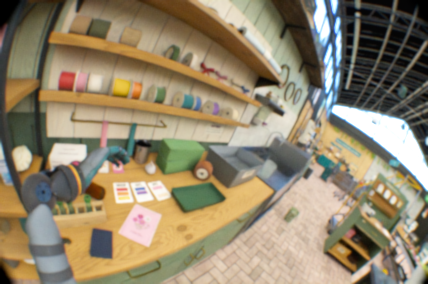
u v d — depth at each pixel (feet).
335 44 6.771
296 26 3.006
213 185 2.683
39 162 1.088
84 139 1.781
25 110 0.787
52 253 0.223
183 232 1.615
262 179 3.955
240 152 4.024
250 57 2.506
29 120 0.892
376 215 4.503
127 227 1.303
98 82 1.292
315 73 5.516
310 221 8.106
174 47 1.732
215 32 1.884
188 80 2.526
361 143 25.965
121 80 1.537
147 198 1.828
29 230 0.180
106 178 1.734
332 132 31.784
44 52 0.659
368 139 24.956
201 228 1.787
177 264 2.101
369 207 4.851
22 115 0.760
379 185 4.649
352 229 4.952
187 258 2.291
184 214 1.891
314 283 3.594
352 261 4.294
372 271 1.396
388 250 5.223
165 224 1.607
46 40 0.591
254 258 4.503
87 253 0.784
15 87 0.386
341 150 30.054
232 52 2.667
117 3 1.000
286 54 4.156
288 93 5.801
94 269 0.700
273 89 4.776
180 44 2.009
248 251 4.757
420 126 10.696
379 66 8.901
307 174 15.961
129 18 1.260
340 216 10.422
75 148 1.443
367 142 25.176
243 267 4.012
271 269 4.151
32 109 0.888
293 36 3.680
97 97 1.339
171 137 2.995
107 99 1.447
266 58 2.517
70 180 0.480
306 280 3.756
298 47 4.223
